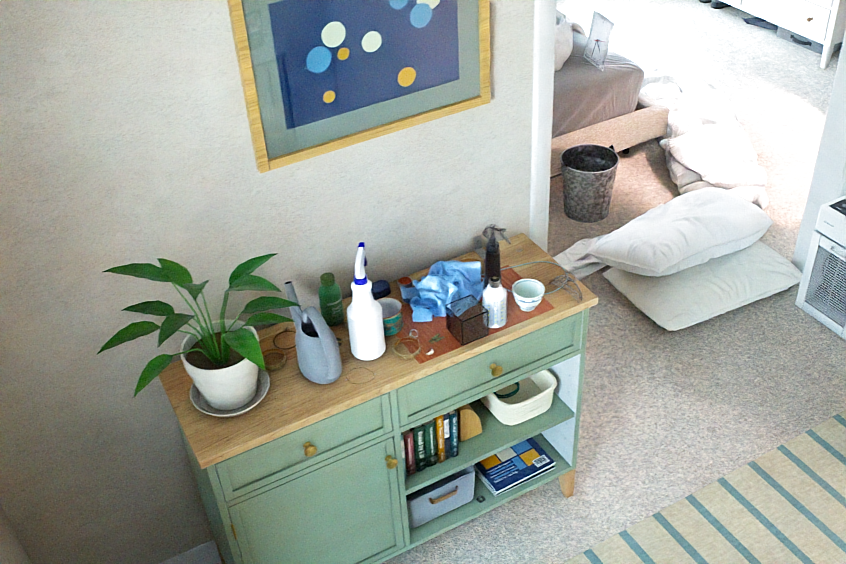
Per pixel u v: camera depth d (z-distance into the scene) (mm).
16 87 1752
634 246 3392
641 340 3410
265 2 1893
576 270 3716
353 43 2042
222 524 2184
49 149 1848
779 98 4870
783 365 3258
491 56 2261
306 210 2237
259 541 2264
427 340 2268
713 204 3512
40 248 1951
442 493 2582
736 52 5357
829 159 3319
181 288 2180
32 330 2045
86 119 1853
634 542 2699
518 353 2365
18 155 1824
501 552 2707
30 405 2145
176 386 2190
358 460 2283
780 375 3219
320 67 2034
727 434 3017
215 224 2133
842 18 4972
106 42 1792
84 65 1794
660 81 4709
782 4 5225
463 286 2381
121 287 2099
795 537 2673
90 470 2334
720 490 2830
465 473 2673
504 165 2472
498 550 2713
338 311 2309
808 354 3294
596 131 4171
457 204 2464
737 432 3021
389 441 2290
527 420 2612
